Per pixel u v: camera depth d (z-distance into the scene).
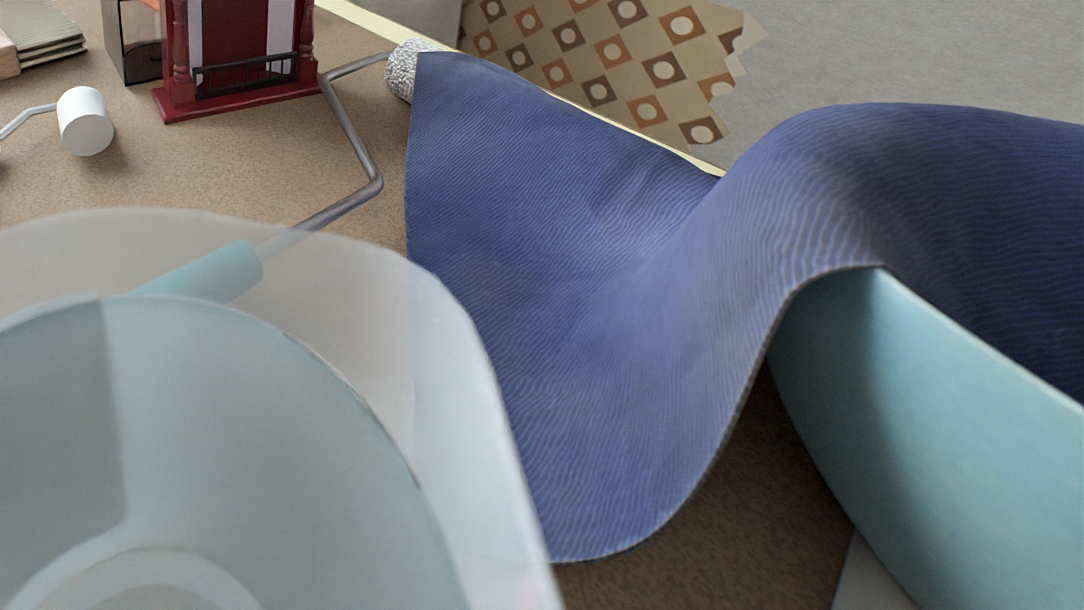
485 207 0.314
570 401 0.208
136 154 0.359
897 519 0.147
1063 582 0.116
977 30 0.964
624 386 0.195
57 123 0.389
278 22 0.436
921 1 1.001
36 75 0.451
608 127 0.311
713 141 1.293
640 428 0.179
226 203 0.320
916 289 0.160
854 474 0.156
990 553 0.128
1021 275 0.178
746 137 1.242
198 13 0.409
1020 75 0.943
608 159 0.297
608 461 0.182
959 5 0.971
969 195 0.184
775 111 1.190
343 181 0.340
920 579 0.152
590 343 0.224
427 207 0.318
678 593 0.173
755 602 0.173
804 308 0.157
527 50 1.631
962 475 0.127
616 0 1.395
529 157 0.321
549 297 0.259
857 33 1.068
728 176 0.190
